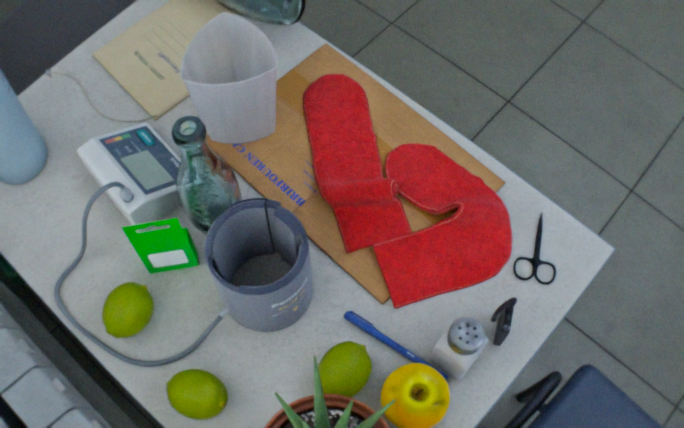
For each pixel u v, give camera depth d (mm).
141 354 883
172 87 1053
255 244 905
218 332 895
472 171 985
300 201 968
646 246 1742
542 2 2091
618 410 1106
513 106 1925
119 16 1123
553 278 916
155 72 1066
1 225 962
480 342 788
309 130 1007
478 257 922
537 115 1912
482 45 2017
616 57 2002
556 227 952
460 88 1951
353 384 815
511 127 1896
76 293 918
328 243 941
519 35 2034
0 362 923
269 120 975
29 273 931
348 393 819
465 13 2069
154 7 1129
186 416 814
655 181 1822
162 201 928
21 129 916
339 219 949
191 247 888
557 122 1902
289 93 1044
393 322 899
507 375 867
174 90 1050
